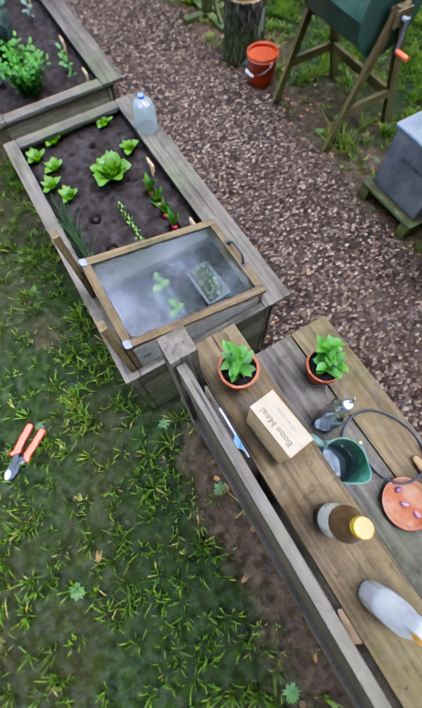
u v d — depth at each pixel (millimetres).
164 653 1647
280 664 1637
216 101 3034
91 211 1921
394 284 2348
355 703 921
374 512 1082
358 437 1163
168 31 3408
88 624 1708
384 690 930
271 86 3089
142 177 2013
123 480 1940
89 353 2215
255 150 2816
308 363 1162
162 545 1820
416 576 1020
